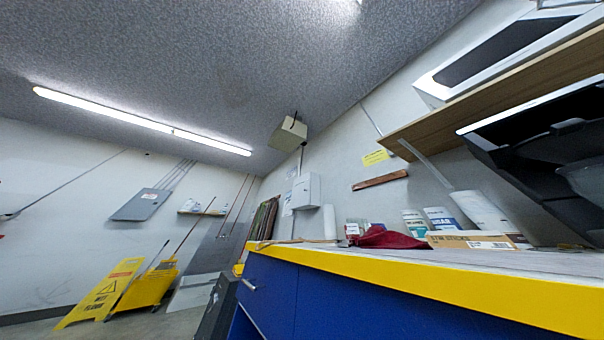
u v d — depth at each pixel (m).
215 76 1.410
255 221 2.125
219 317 0.802
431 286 0.142
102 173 2.126
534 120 0.295
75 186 1.908
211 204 2.714
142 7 0.983
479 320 0.124
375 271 0.186
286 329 0.271
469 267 0.132
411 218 0.533
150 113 1.841
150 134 2.227
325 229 0.847
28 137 1.928
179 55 1.245
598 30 0.276
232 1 0.957
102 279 1.477
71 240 1.654
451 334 0.131
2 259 1.384
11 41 1.157
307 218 1.269
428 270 0.149
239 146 2.524
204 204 2.647
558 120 0.295
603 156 0.207
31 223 1.577
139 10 0.996
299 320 0.259
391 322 0.165
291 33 1.108
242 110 1.794
